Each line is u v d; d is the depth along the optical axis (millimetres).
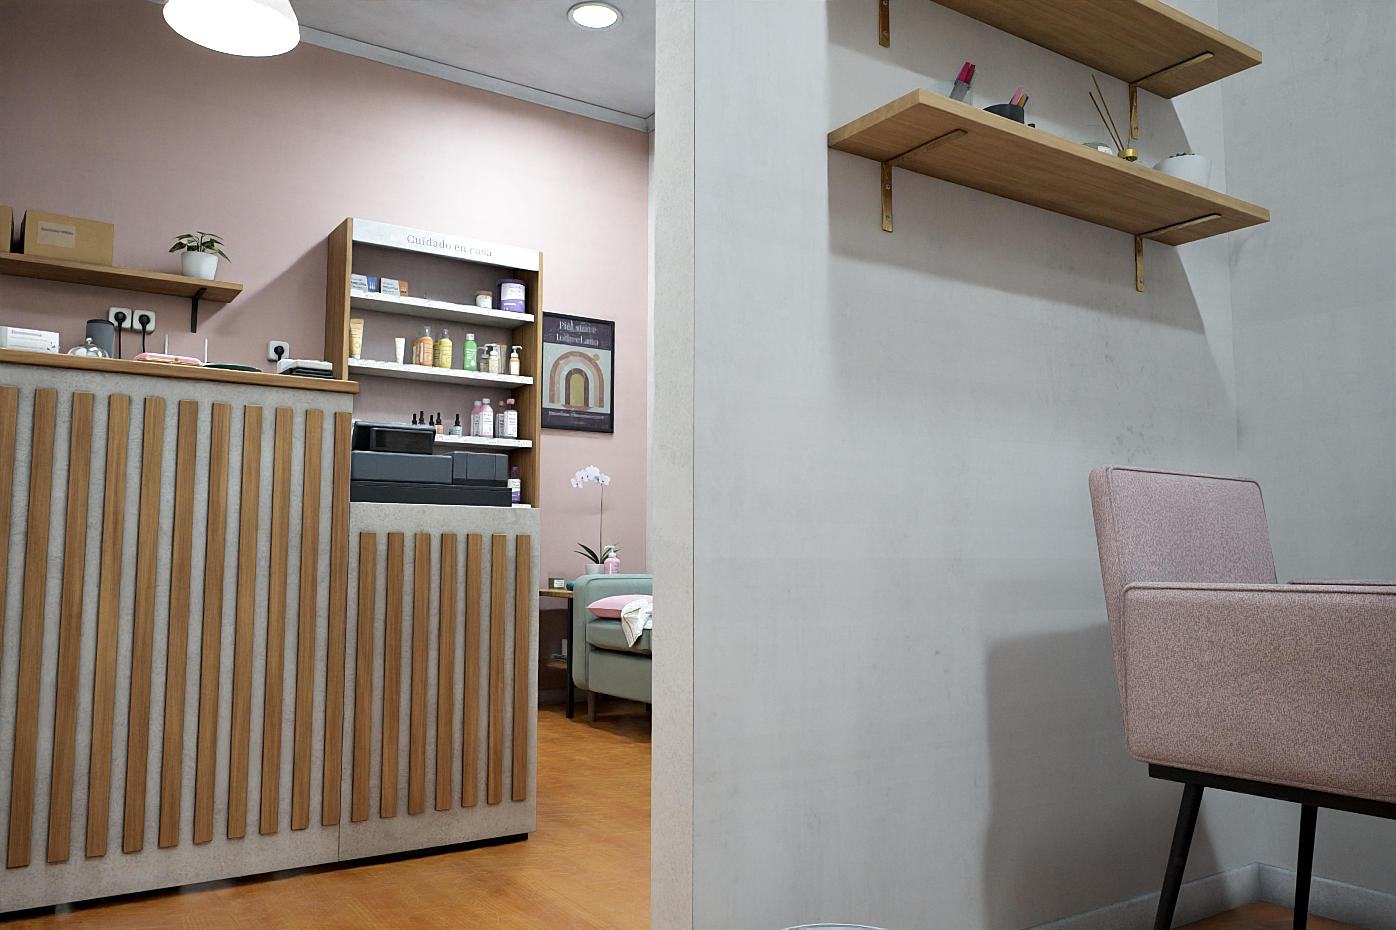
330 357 4323
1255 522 1708
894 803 1570
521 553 2526
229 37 2664
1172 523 1558
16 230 3837
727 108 1492
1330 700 1219
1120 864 1854
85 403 2044
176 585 2108
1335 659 1215
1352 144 2011
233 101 4289
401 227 4342
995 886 1676
